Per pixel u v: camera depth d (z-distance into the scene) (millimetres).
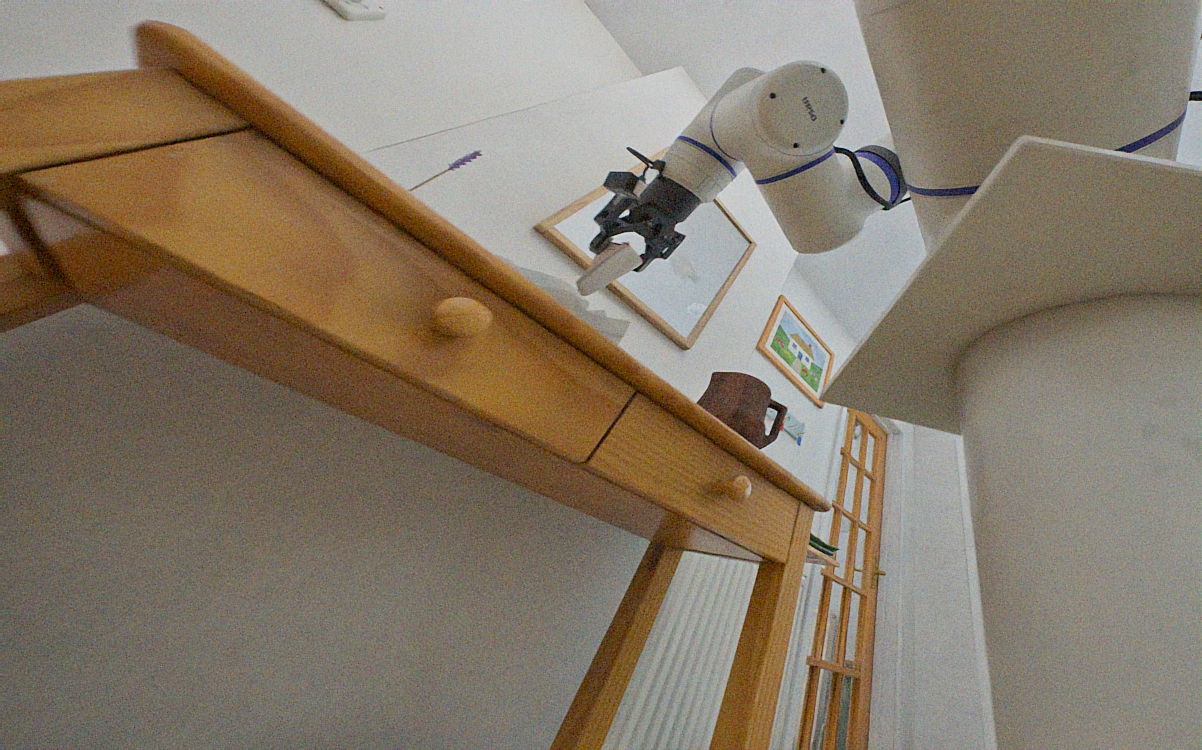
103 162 215
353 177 285
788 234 540
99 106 218
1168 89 218
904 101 258
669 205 549
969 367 216
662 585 663
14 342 348
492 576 562
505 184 749
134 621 353
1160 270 164
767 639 494
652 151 1126
